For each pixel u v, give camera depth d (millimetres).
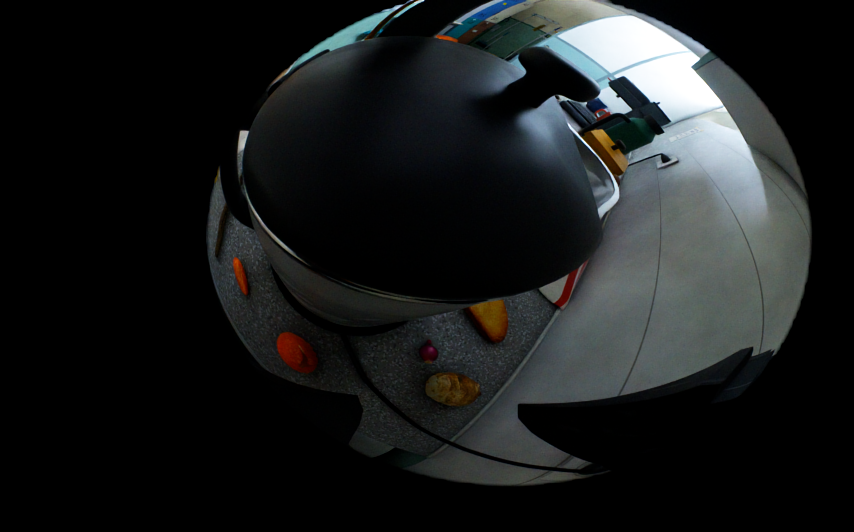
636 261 350
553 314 352
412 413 163
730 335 120
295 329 134
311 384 108
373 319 64
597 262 426
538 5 1248
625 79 554
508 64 68
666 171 600
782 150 99
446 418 182
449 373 198
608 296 319
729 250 212
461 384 183
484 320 263
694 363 128
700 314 178
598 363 214
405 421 150
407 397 174
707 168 428
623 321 254
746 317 118
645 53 900
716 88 241
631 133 496
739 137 390
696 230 300
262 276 126
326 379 127
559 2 1007
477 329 266
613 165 399
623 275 341
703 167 448
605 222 561
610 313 283
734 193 280
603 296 326
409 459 99
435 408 184
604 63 1183
